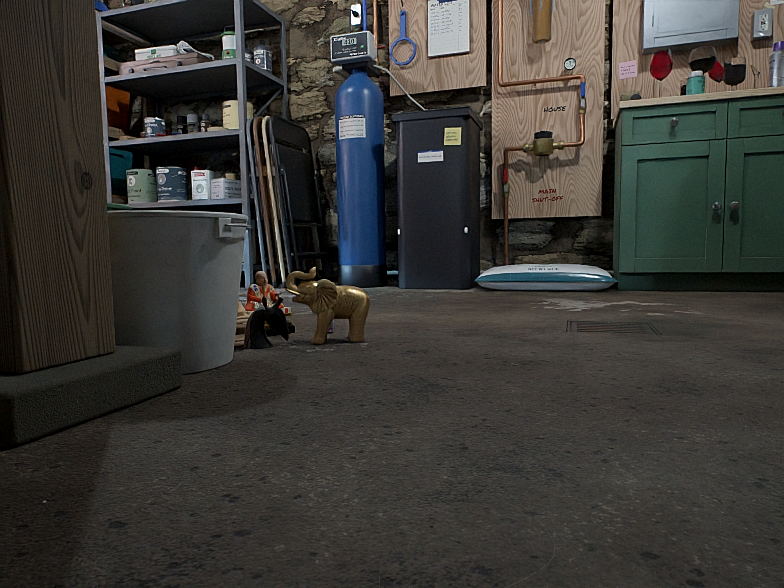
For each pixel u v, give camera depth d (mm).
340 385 797
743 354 972
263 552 360
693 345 1065
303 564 346
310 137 3206
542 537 373
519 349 1052
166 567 345
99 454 540
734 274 2207
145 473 492
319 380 829
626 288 2341
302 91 3218
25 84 624
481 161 2897
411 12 2883
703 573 330
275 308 1112
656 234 2239
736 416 626
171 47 3035
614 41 2587
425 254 2573
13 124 611
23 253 624
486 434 580
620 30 2575
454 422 621
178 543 373
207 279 879
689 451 523
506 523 393
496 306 1808
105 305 734
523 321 1440
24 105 623
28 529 395
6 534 389
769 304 1741
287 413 665
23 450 554
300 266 3207
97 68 717
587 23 2617
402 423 620
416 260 2590
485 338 1184
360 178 2709
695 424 601
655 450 527
